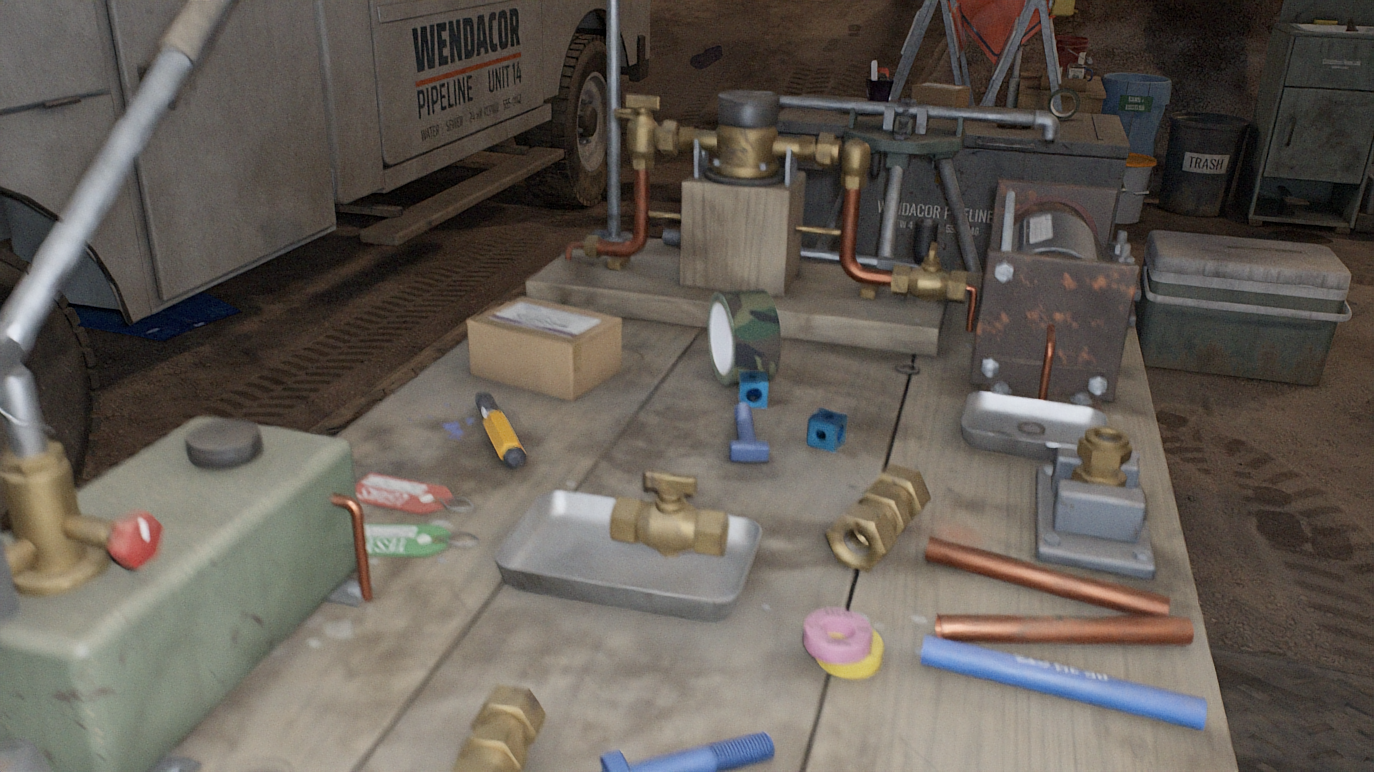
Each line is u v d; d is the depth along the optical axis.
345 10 3.223
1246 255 3.598
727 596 0.933
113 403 3.273
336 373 3.510
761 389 1.281
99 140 2.401
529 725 0.746
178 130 2.594
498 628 0.892
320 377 3.478
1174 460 3.094
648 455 1.174
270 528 0.817
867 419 1.268
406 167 3.690
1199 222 5.444
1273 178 5.668
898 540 1.029
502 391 1.315
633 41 5.682
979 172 3.903
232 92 2.756
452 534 1.014
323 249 4.705
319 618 0.899
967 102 4.238
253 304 4.073
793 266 1.579
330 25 3.163
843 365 1.413
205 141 2.686
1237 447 3.177
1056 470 1.076
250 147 2.849
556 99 4.966
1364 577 2.572
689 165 6.341
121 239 2.499
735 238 1.519
